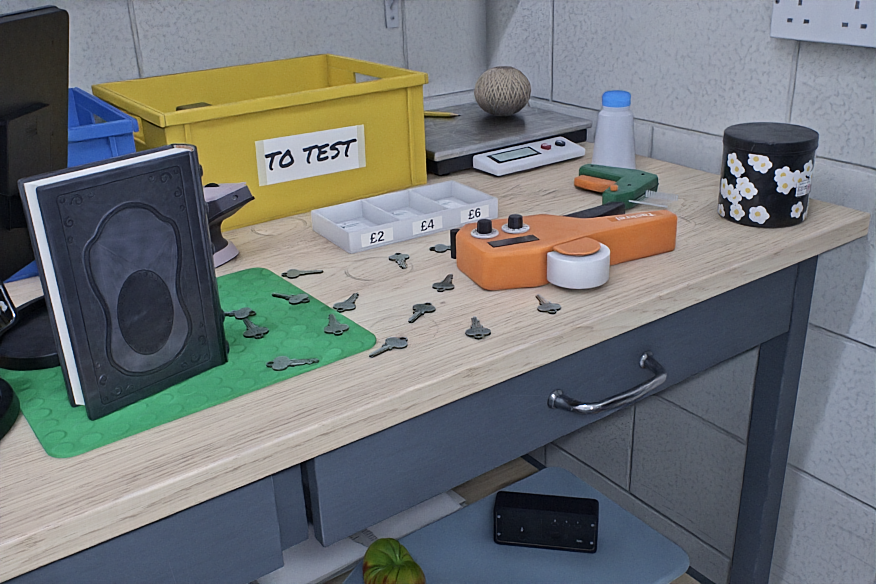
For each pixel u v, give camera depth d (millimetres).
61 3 1137
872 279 1060
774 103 1109
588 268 809
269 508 677
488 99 1334
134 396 654
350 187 1111
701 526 1421
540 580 1195
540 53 1446
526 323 769
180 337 672
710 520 1400
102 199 596
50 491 564
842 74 1024
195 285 670
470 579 1201
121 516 558
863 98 1010
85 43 1169
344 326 762
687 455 1406
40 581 583
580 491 1374
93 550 599
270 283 865
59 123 774
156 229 633
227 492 649
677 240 946
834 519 1199
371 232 948
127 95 1159
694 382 1351
